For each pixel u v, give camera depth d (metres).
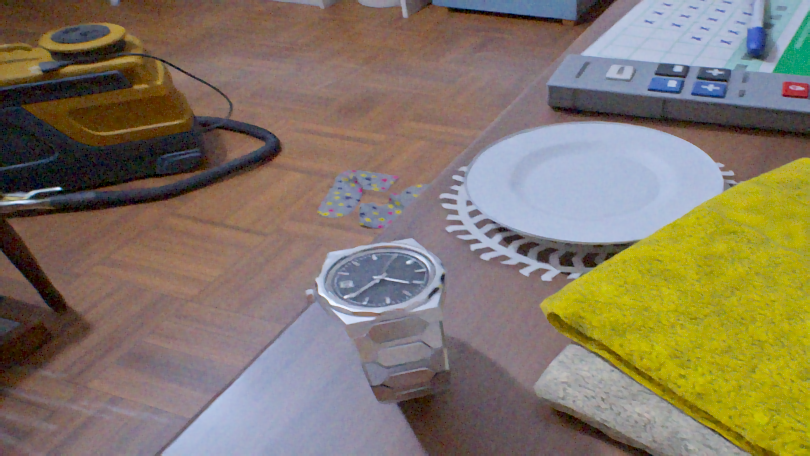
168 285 1.416
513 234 0.350
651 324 0.261
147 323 1.330
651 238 0.305
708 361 0.247
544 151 0.392
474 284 0.325
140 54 1.567
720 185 0.358
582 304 0.271
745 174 0.394
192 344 1.285
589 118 0.449
